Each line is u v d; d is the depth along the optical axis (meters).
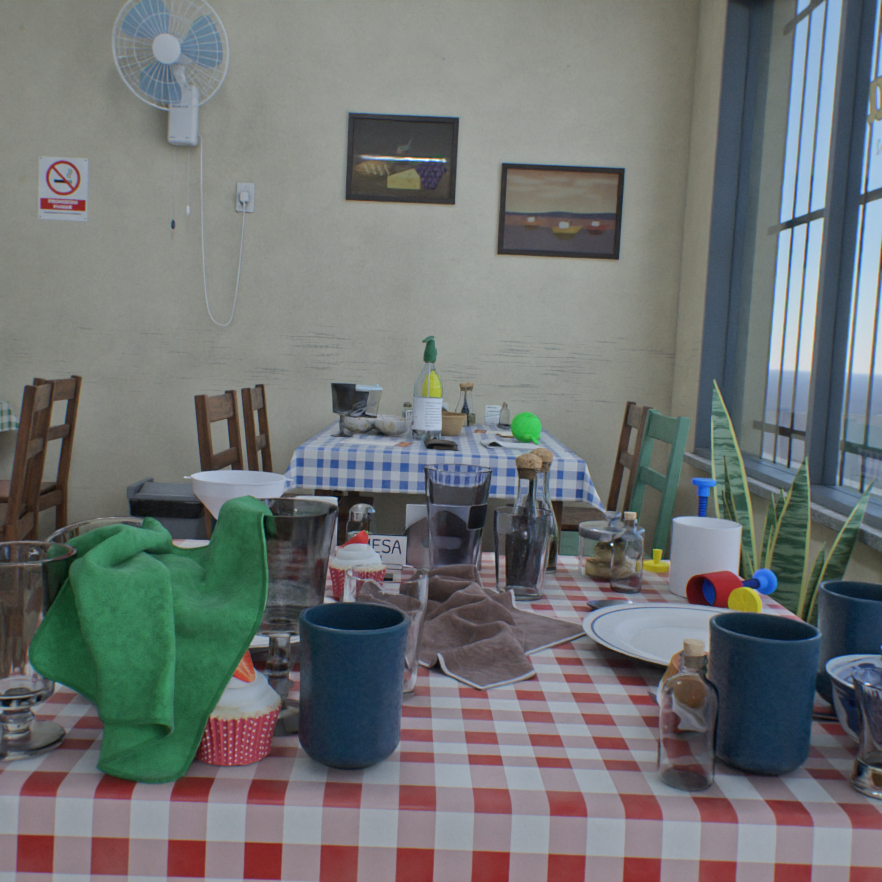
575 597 1.214
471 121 3.971
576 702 0.849
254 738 0.694
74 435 4.095
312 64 3.956
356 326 4.046
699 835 0.653
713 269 3.595
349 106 3.969
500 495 2.782
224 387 4.072
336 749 0.676
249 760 0.694
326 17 3.940
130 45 3.956
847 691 0.746
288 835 0.649
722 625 0.756
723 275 3.597
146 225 4.017
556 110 3.964
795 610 2.065
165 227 4.017
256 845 0.649
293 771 0.687
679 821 0.653
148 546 0.726
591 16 3.932
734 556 1.231
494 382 4.062
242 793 0.653
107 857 0.647
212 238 4.019
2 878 0.646
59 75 3.968
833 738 0.795
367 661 0.670
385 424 3.213
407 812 0.650
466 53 3.948
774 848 0.654
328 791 0.659
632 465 3.473
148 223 4.016
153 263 4.030
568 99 3.960
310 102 3.969
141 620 0.673
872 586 0.889
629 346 4.044
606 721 0.808
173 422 4.087
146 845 0.647
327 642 0.670
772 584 1.238
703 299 3.651
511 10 3.932
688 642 0.691
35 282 4.041
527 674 0.904
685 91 3.954
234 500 0.768
